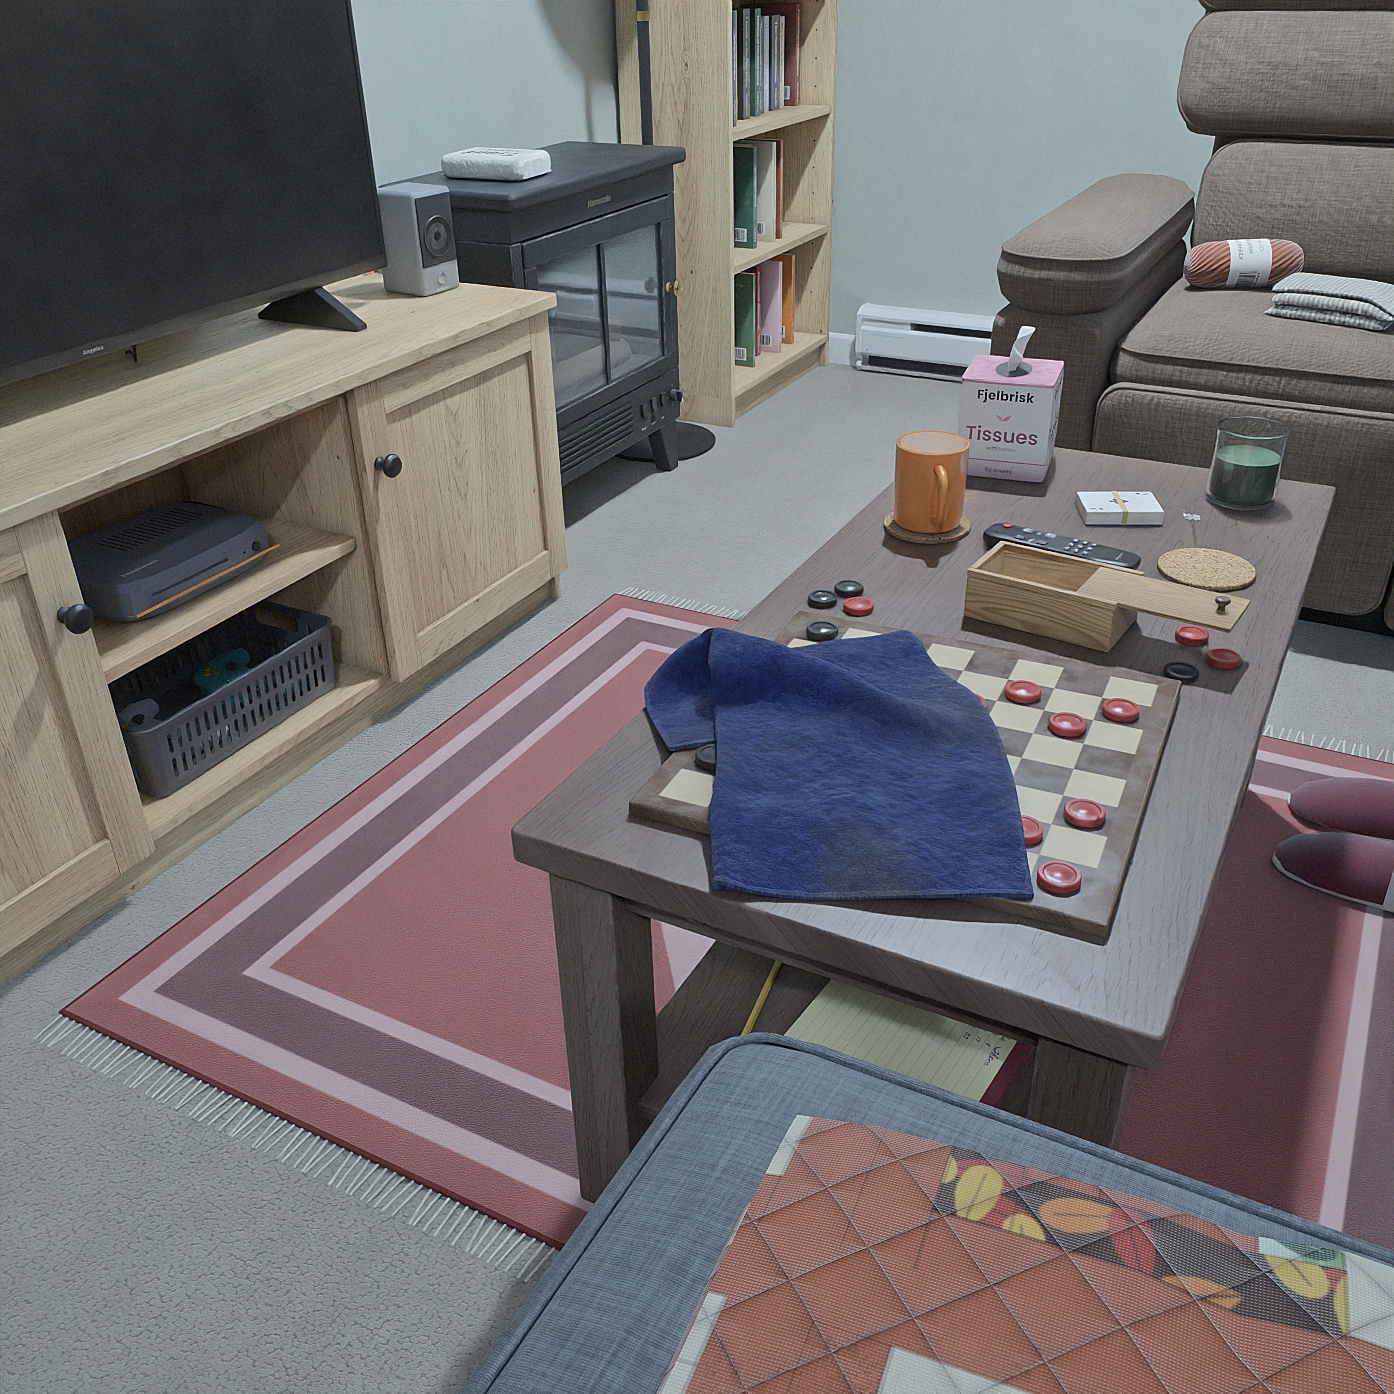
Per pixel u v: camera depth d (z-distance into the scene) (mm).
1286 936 1553
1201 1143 1292
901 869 938
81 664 1492
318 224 1922
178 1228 1238
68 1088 1394
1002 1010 865
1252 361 2061
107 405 1653
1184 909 922
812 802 1000
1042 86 3117
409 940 1580
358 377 1769
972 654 1228
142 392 1698
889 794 1016
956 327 3417
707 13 2784
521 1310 693
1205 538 1479
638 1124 1183
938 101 3244
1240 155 2499
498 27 2574
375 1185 1276
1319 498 1574
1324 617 2246
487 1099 1360
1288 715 1997
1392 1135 1295
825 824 976
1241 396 2068
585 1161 1217
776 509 2758
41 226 1541
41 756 1482
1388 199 2394
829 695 1109
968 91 3200
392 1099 1363
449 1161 1292
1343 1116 1317
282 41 1790
